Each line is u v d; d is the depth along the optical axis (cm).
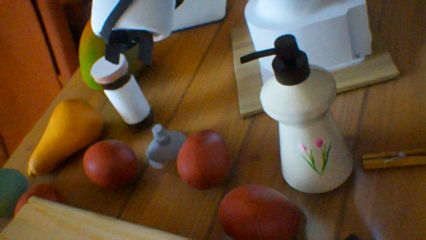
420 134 49.7
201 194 53.4
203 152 49.8
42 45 103.8
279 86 41.1
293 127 42.9
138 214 54.2
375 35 61.6
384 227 43.8
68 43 102.0
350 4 55.1
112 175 54.0
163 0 39.9
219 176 50.3
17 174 59.3
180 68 71.9
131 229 41.4
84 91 75.8
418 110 52.0
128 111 61.7
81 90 76.3
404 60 58.1
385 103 54.2
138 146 62.4
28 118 121.5
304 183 46.9
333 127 44.3
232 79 66.1
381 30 63.4
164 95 68.4
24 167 66.9
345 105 56.0
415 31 61.2
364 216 45.2
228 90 64.7
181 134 60.9
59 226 44.3
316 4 56.3
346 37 56.3
